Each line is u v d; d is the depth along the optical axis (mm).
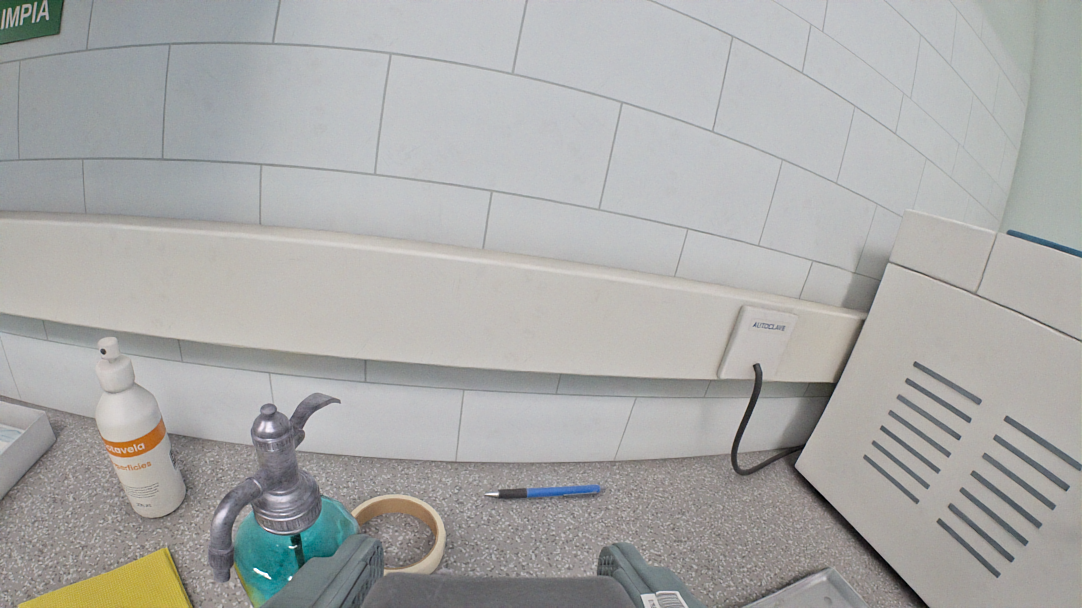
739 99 339
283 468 144
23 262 202
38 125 195
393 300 303
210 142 257
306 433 379
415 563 282
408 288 302
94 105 211
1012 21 365
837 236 429
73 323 236
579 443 459
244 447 365
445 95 290
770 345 396
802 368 439
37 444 230
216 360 327
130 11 191
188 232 244
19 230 191
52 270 215
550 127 318
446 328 321
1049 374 205
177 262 249
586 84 309
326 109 273
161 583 196
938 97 384
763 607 294
